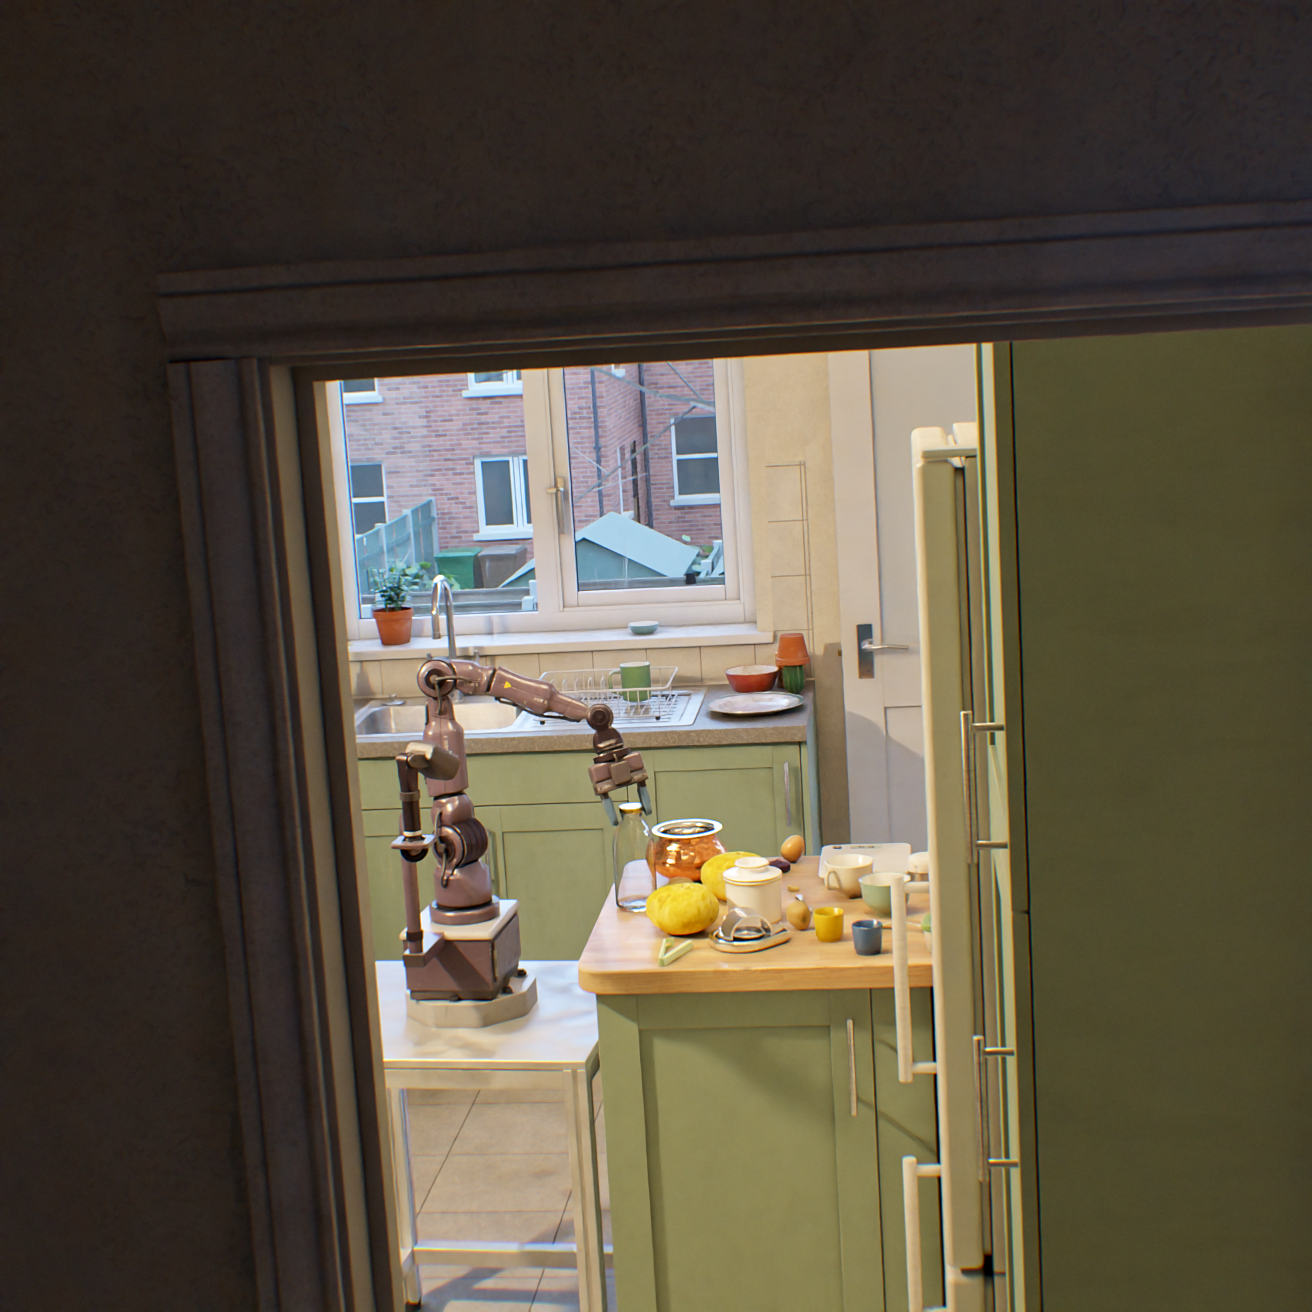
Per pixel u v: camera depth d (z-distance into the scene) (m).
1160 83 1.199
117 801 1.339
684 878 4.056
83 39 1.258
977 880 2.990
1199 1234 2.410
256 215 1.265
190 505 1.286
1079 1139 2.406
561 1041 3.915
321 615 1.354
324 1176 1.360
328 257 1.265
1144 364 2.249
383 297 1.252
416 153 1.249
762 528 6.092
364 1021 1.399
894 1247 3.764
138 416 1.294
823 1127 3.745
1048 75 1.204
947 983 3.008
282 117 1.254
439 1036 3.981
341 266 1.251
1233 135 1.200
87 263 1.281
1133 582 2.290
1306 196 1.201
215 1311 1.394
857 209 1.228
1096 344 2.251
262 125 1.256
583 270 1.238
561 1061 3.819
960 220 1.211
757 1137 3.761
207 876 1.342
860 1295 3.785
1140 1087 2.388
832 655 6.135
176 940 1.351
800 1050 3.725
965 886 2.982
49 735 1.336
